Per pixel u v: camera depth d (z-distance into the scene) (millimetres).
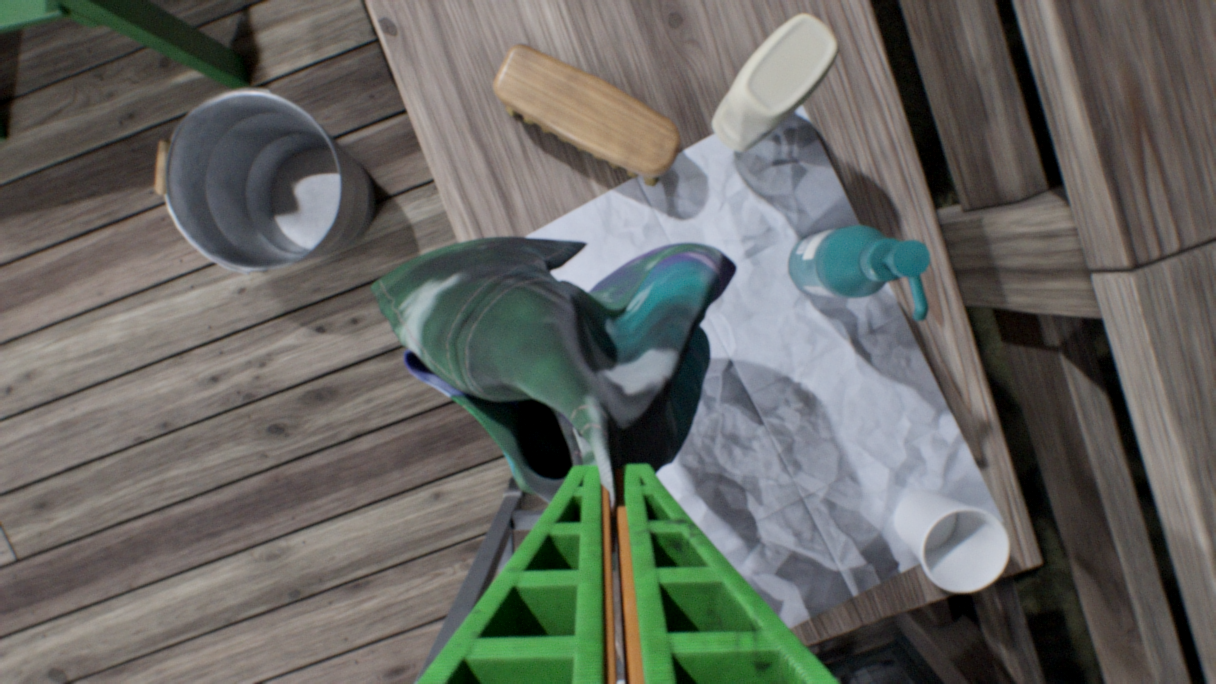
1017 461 1431
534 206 563
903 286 573
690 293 214
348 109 1330
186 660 1456
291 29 1312
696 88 553
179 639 1451
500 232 566
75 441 1401
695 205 563
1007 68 568
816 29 409
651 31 548
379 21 546
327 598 1442
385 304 214
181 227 1088
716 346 576
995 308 617
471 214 564
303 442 1404
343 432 1402
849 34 549
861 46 550
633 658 54
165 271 1363
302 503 1419
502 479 1416
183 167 1109
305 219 1342
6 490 1412
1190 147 402
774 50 411
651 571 67
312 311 1374
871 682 1348
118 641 1451
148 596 1440
